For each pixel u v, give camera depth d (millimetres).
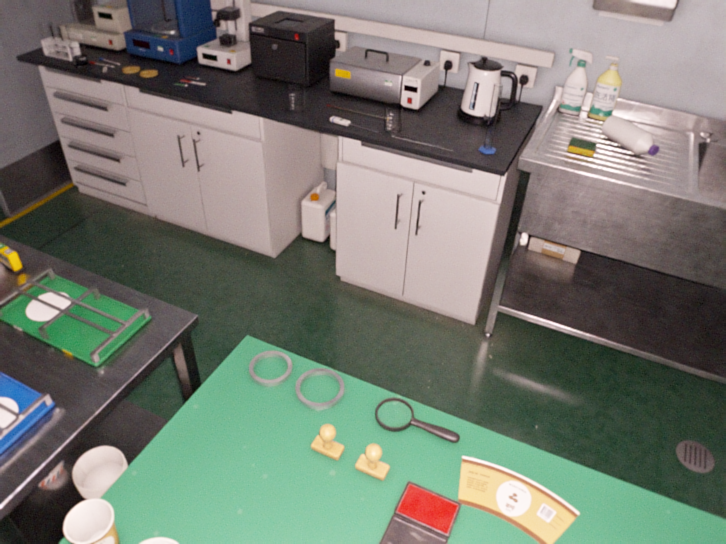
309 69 2483
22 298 1482
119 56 2811
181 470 1114
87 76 2652
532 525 1047
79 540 961
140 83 2532
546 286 2538
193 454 1143
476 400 2278
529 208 2092
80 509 957
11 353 1335
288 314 2634
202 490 1082
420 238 2426
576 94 2264
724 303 2484
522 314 2396
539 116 2509
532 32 2326
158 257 2935
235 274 2848
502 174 2007
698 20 2043
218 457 1140
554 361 2455
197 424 1201
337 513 1056
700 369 2171
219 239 3075
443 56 2513
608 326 2347
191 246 3018
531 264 2661
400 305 2707
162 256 2942
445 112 2373
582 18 2214
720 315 2420
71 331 1395
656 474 2030
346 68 2390
